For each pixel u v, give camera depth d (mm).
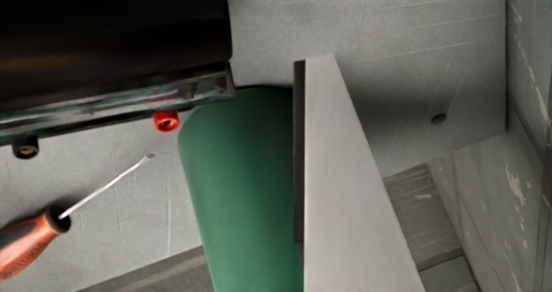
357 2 413
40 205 484
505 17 458
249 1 391
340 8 413
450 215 1114
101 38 270
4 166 444
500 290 903
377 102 492
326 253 104
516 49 469
